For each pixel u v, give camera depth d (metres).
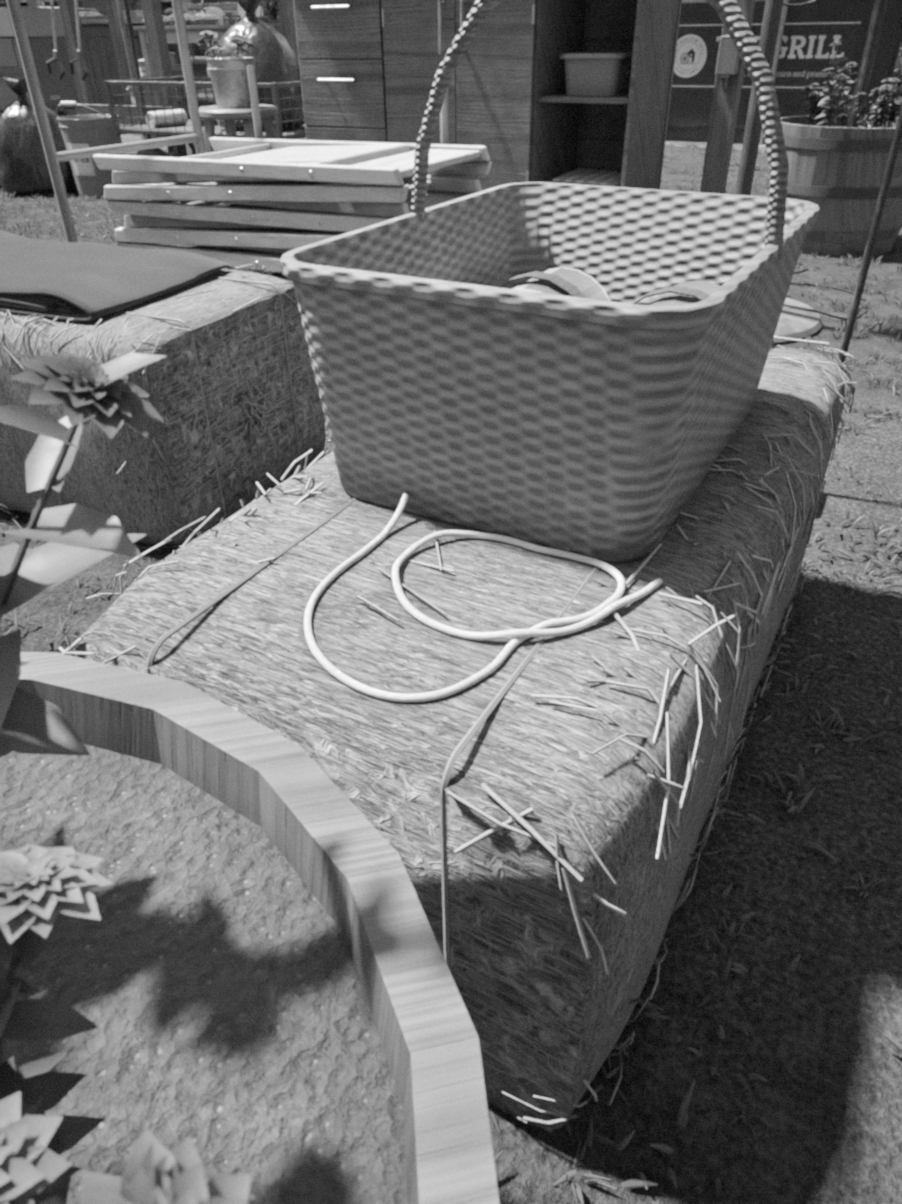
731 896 0.809
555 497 0.626
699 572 0.638
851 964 0.749
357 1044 0.311
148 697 0.422
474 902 0.515
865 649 1.129
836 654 1.121
